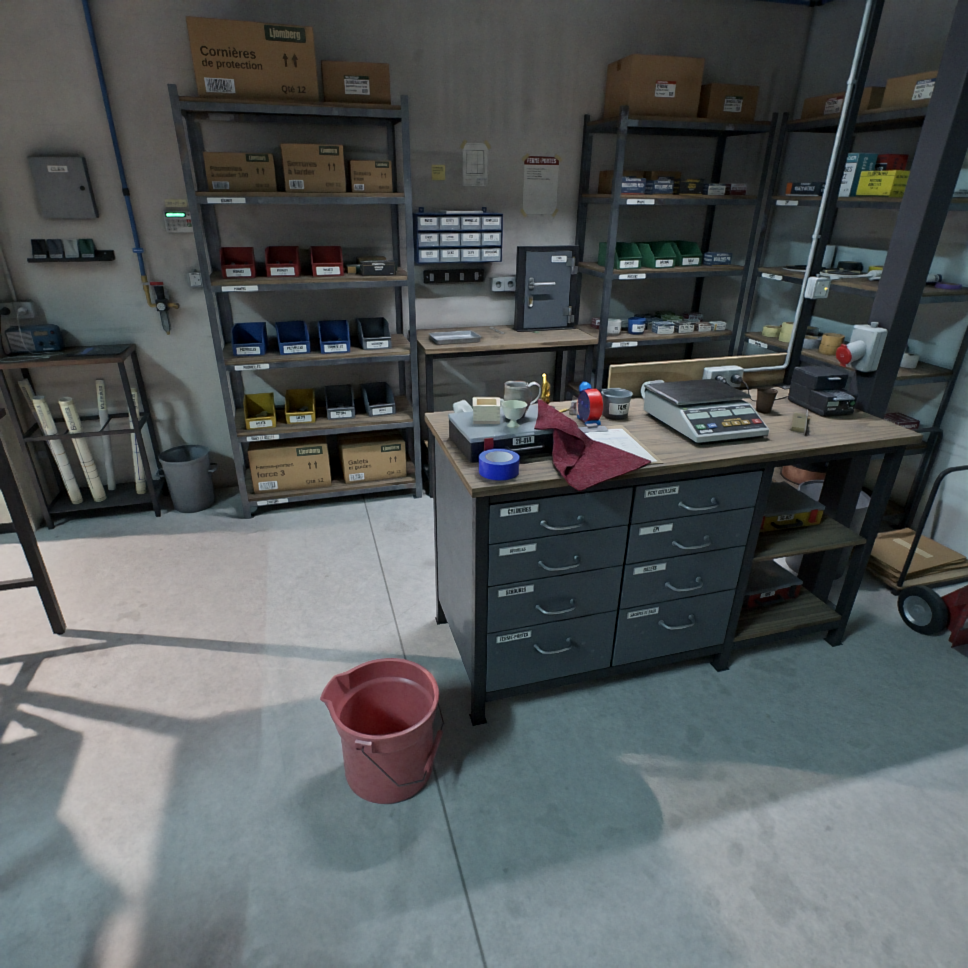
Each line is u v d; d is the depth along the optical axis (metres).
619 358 4.125
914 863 1.679
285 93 2.674
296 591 2.789
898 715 2.154
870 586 2.858
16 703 2.173
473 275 3.607
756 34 3.497
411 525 3.344
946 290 2.784
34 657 2.386
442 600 2.449
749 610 2.448
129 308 3.208
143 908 1.559
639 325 3.639
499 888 1.611
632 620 2.103
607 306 3.456
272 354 3.169
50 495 3.476
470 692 2.237
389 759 1.741
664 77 3.107
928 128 1.947
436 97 3.191
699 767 1.953
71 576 2.883
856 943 1.499
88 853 1.687
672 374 2.438
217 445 3.630
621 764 1.961
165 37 2.795
